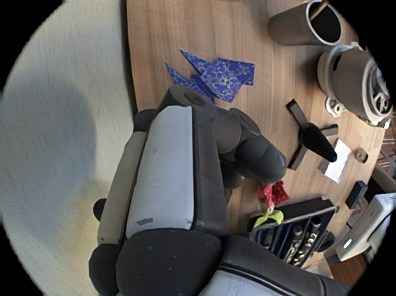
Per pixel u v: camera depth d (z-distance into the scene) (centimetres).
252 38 21.5
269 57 22.8
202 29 21.1
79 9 10.5
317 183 34.9
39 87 8.6
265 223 34.4
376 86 11.6
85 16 12.0
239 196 36.1
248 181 34.2
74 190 13.3
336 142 29.2
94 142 17.3
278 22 16.9
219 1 18.6
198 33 21.4
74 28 10.9
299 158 30.3
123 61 24.1
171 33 21.4
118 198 5.3
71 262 10.6
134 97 30.0
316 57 21.8
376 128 27.2
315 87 24.6
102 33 16.4
